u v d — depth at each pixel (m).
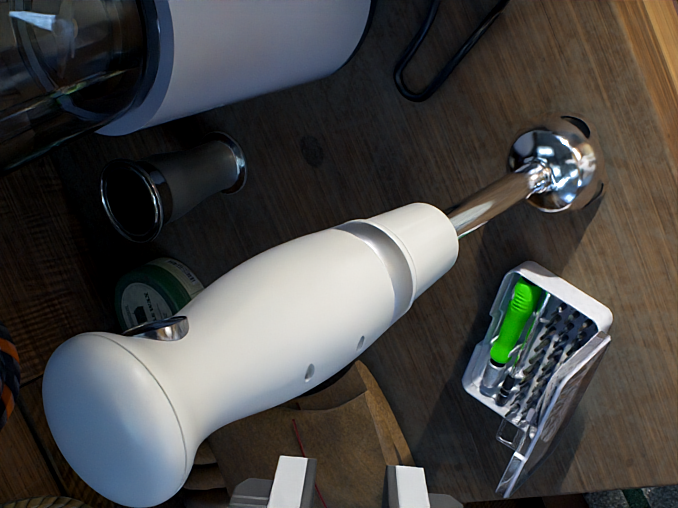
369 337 0.502
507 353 0.746
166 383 0.407
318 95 0.771
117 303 0.962
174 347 0.431
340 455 0.864
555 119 0.649
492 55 0.673
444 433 0.839
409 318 0.810
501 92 0.681
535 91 0.666
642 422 0.723
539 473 0.797
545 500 1.301
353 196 0.792
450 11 0.677
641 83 0.621
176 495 1.045
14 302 0.951
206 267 0.924
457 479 0.851
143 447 0.405
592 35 0.626
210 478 0.972
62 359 0.416
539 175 0.639
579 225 0.689
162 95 0.609
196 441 0.423
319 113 0.778
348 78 0.749
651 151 0.636
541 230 0.708
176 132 0.876
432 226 0.547
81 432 0.419
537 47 0.652
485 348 0.767
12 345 0.759
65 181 0.992
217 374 0.437
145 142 0.903
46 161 0.990
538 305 0.730
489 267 0.746
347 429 0.846
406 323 0.814
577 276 0.706
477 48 0.677
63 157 0.979
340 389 0.861
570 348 0.709
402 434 0.860
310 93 0.775
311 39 0.673
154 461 0.407
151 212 0.829
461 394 0.811
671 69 0.682
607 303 0.701
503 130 0.692
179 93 0.616
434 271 0.546
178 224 0.922
